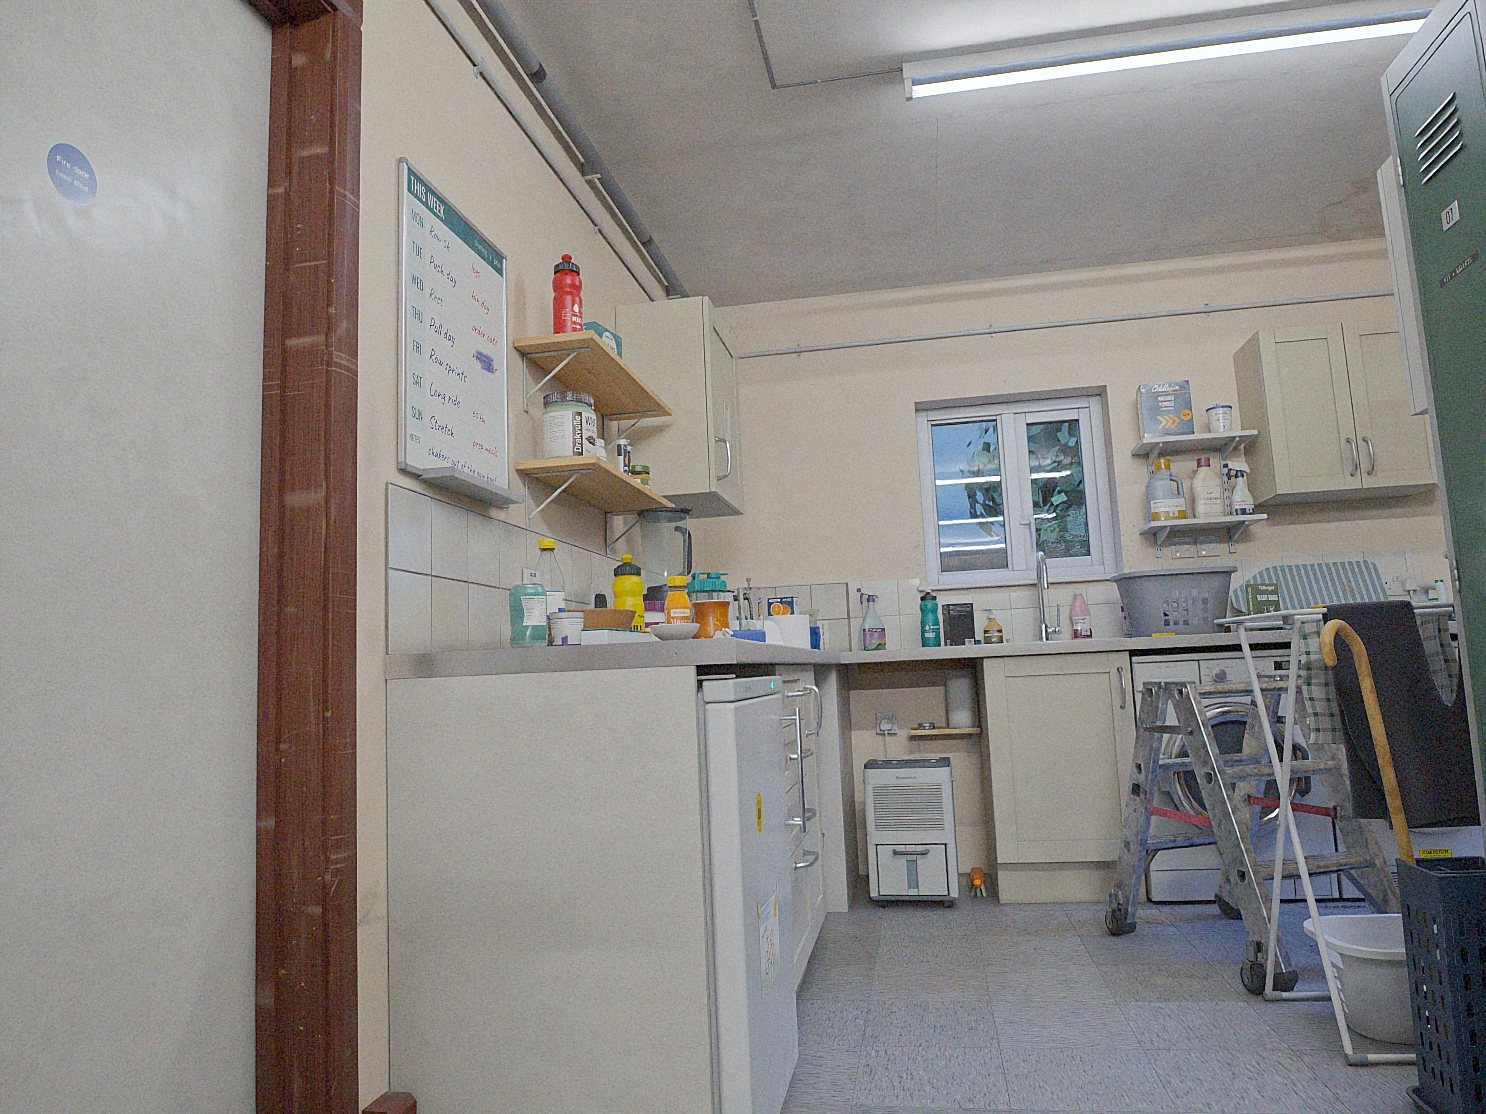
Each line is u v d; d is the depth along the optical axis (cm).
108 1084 117.6
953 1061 206.9
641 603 225.3
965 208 353.5
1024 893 340.2
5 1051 104.7
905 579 410.0
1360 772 195.5
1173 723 332.1
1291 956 264.7
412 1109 155.9
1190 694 265.1
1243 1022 219.5
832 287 422.0
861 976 267.7
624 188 327.9
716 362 322.5
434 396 189.2
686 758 156.3
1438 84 143.9
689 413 307.8
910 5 242.2
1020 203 351.3
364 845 157.7
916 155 314.9
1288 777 214.2
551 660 162.0
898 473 416.4
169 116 138.9
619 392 272.9
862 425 421.5
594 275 297.6
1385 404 356.6
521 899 158.5
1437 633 214.3
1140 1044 210.6
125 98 130.8
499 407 219.1
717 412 318.6
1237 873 247.9
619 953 154.7
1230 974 252.9
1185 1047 207.5
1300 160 327.2
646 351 312.7
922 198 344.5
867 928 317.0
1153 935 292.3
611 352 241.8
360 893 155.6
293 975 145.0
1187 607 346.7
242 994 142.0
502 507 220.0
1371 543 380.1
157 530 132.2
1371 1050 199.8
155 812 128.5
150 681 129.2
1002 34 255.0
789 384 429.4
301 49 163.3
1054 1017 229.5
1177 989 243.9
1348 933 225.0
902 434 418.0
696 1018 151.4
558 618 176.0
